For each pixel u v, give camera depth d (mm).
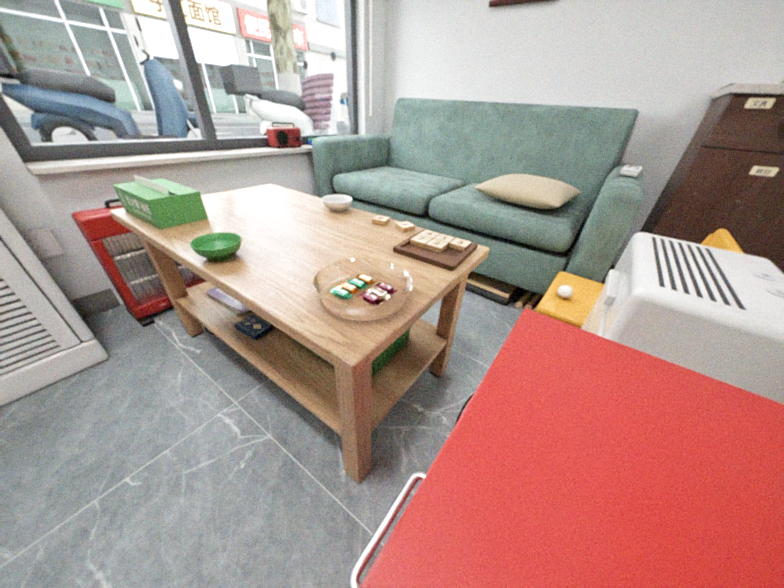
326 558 543
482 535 138
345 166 1602
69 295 1014
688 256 468
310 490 637
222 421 759
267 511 600
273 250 622
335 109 4377
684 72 1127
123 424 737
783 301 360
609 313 459
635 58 1184
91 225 855
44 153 890
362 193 1438
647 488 160
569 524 143
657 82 1178
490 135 1495
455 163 1636
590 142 1278
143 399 800
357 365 369
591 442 181
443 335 827
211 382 860
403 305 477
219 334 794
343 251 638
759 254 1006
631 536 141
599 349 255
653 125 1237
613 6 1158
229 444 710
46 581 497
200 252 535
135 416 757
